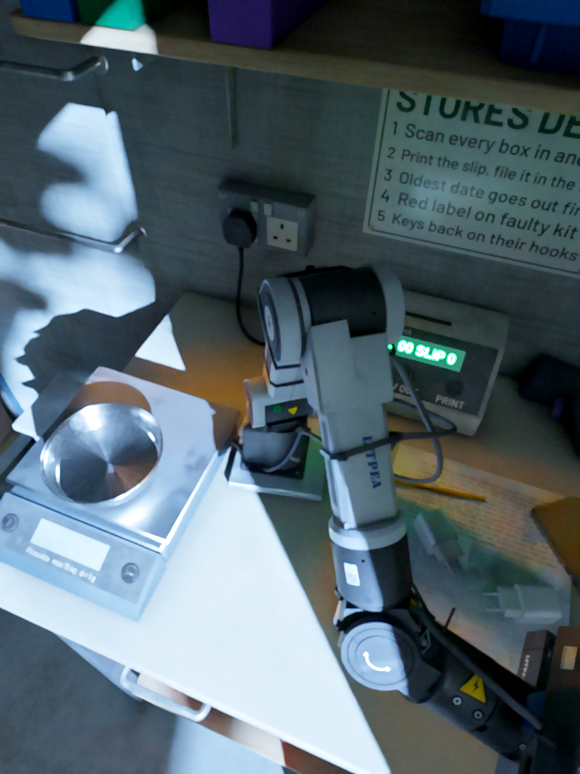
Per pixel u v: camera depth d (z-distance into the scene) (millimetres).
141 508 632
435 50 416
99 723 1323
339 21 465
